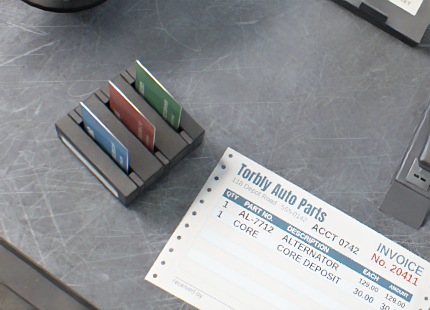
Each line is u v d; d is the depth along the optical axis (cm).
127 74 72.7
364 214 78.9
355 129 81.8
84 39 76.8
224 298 72.0
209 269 72.5
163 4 80.5
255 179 76.7
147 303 70.1
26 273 150.0
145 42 78.5
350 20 86.1
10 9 75.7
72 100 74.4
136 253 71.3
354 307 75.1
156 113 72.3
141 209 72.8
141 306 69.9
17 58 74.3
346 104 82.5
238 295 72.4
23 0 76.2
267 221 75.6
